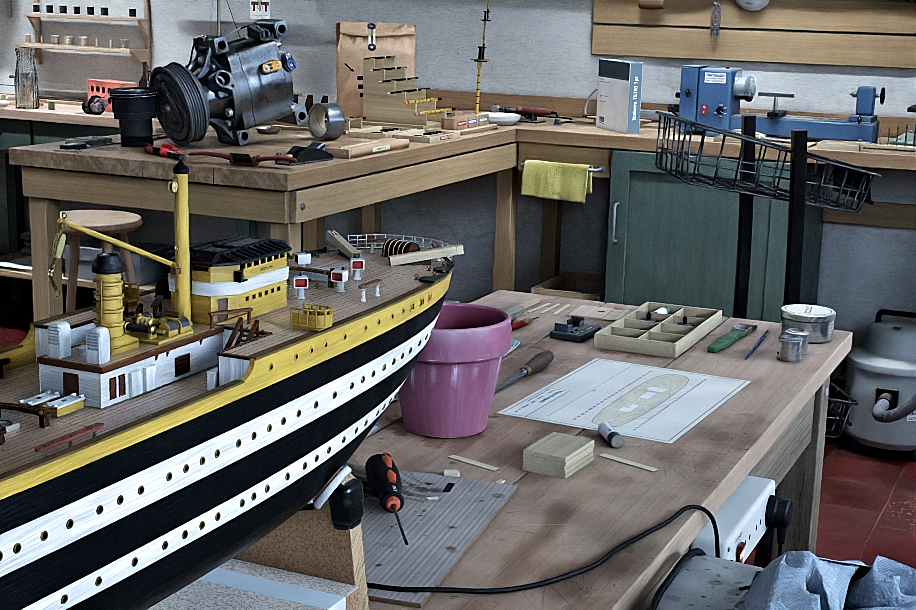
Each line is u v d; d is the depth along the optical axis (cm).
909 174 424.6
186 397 94.5
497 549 125.7
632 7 447.5
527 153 421.1
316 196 318.4
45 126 491.2
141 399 93.8
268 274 106.1
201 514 90.5
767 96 405.7
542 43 463.9
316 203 318.8
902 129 421.2
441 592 116.5
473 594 116.3
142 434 84.0
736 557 149.7
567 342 200.1
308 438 102.0
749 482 164.0
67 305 468.0
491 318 161.8
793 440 194.6
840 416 266.1
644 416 166.1
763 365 190.8
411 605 113.5
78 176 331.6
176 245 100.7
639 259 411.9
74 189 332.8
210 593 105.9
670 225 406.2
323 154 328.3
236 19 509.1
